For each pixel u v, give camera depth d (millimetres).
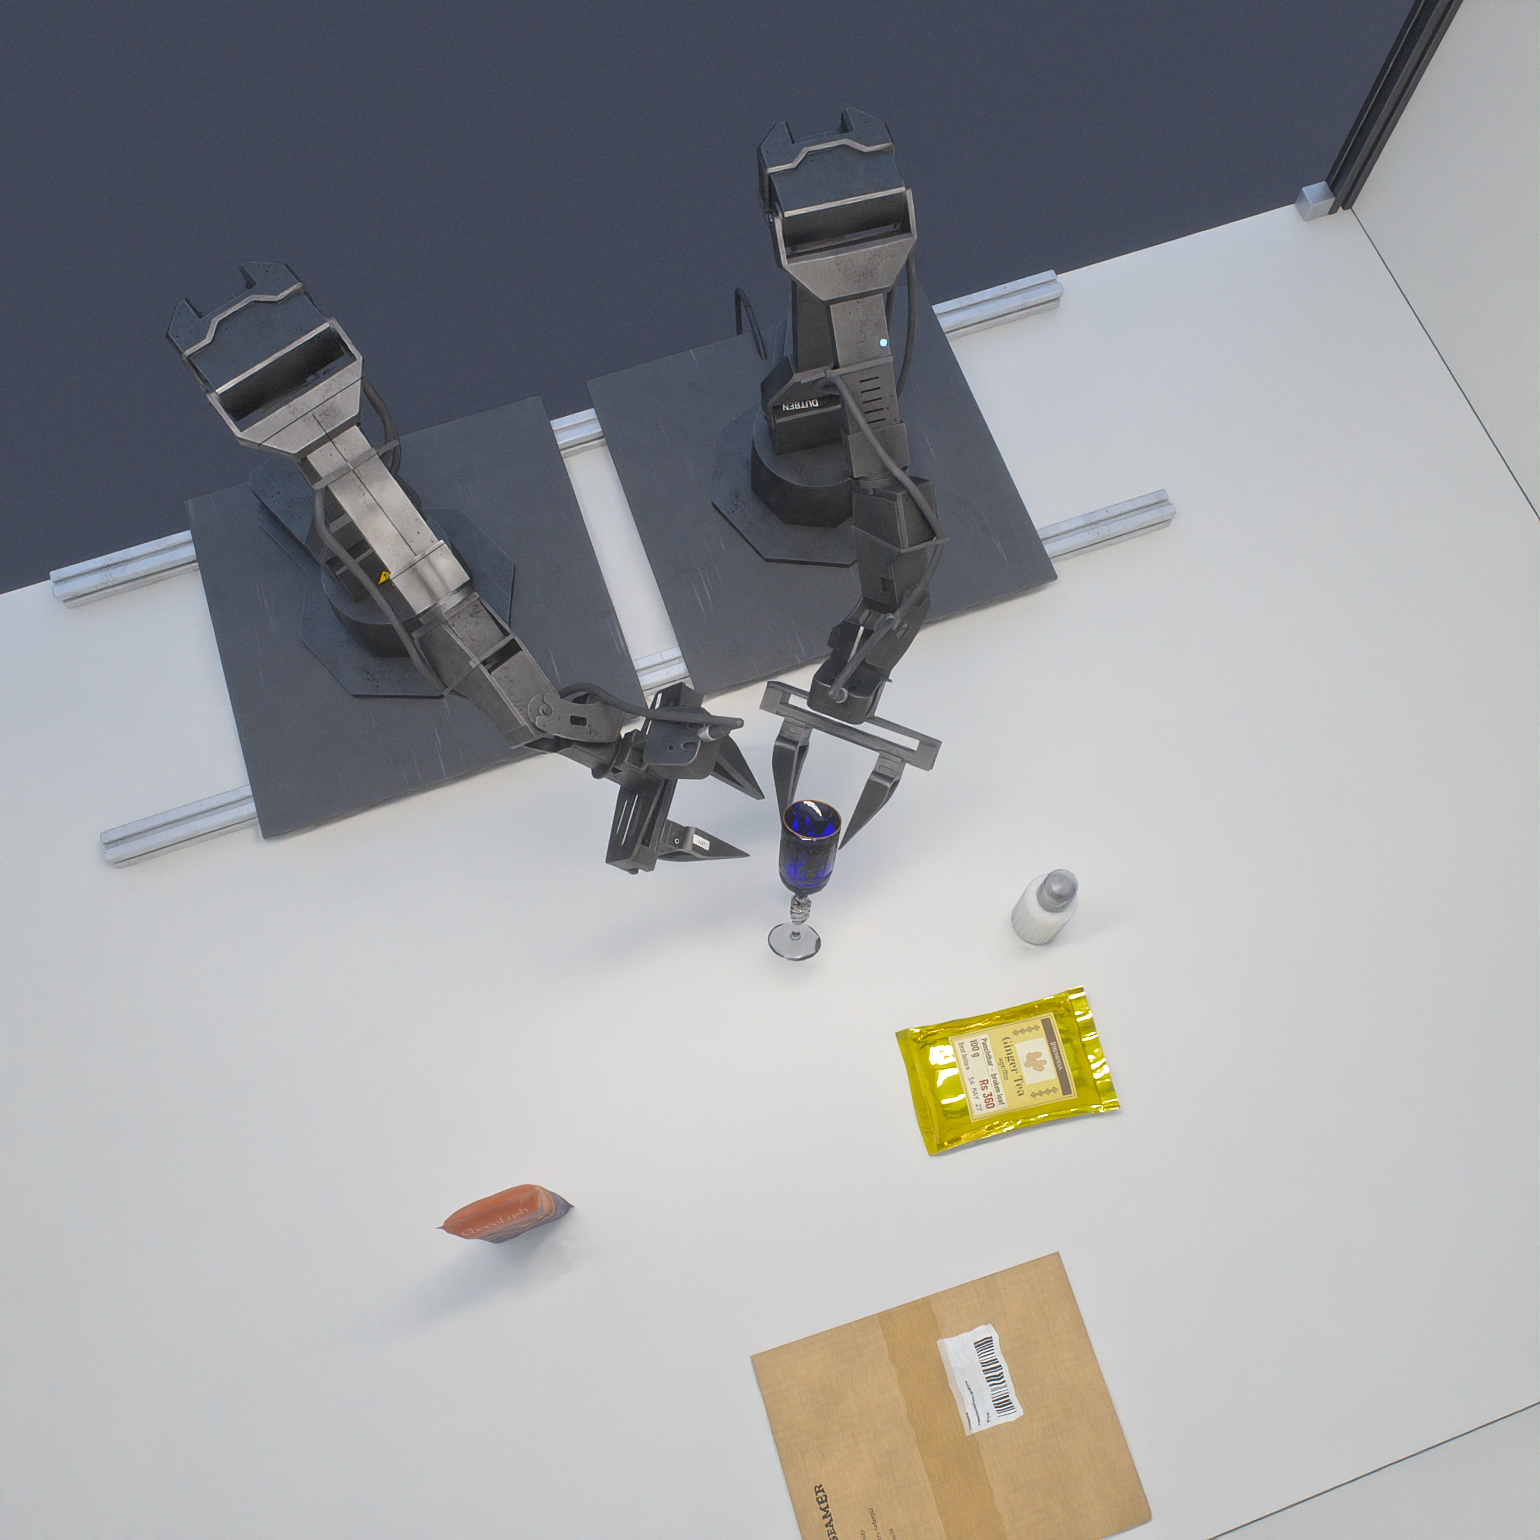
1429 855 1302
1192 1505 1121
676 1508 1122
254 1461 1134
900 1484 1123
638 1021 1253
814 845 1114
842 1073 1237
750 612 1349
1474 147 1341
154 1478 1130
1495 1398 1146
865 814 1120
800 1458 1130
